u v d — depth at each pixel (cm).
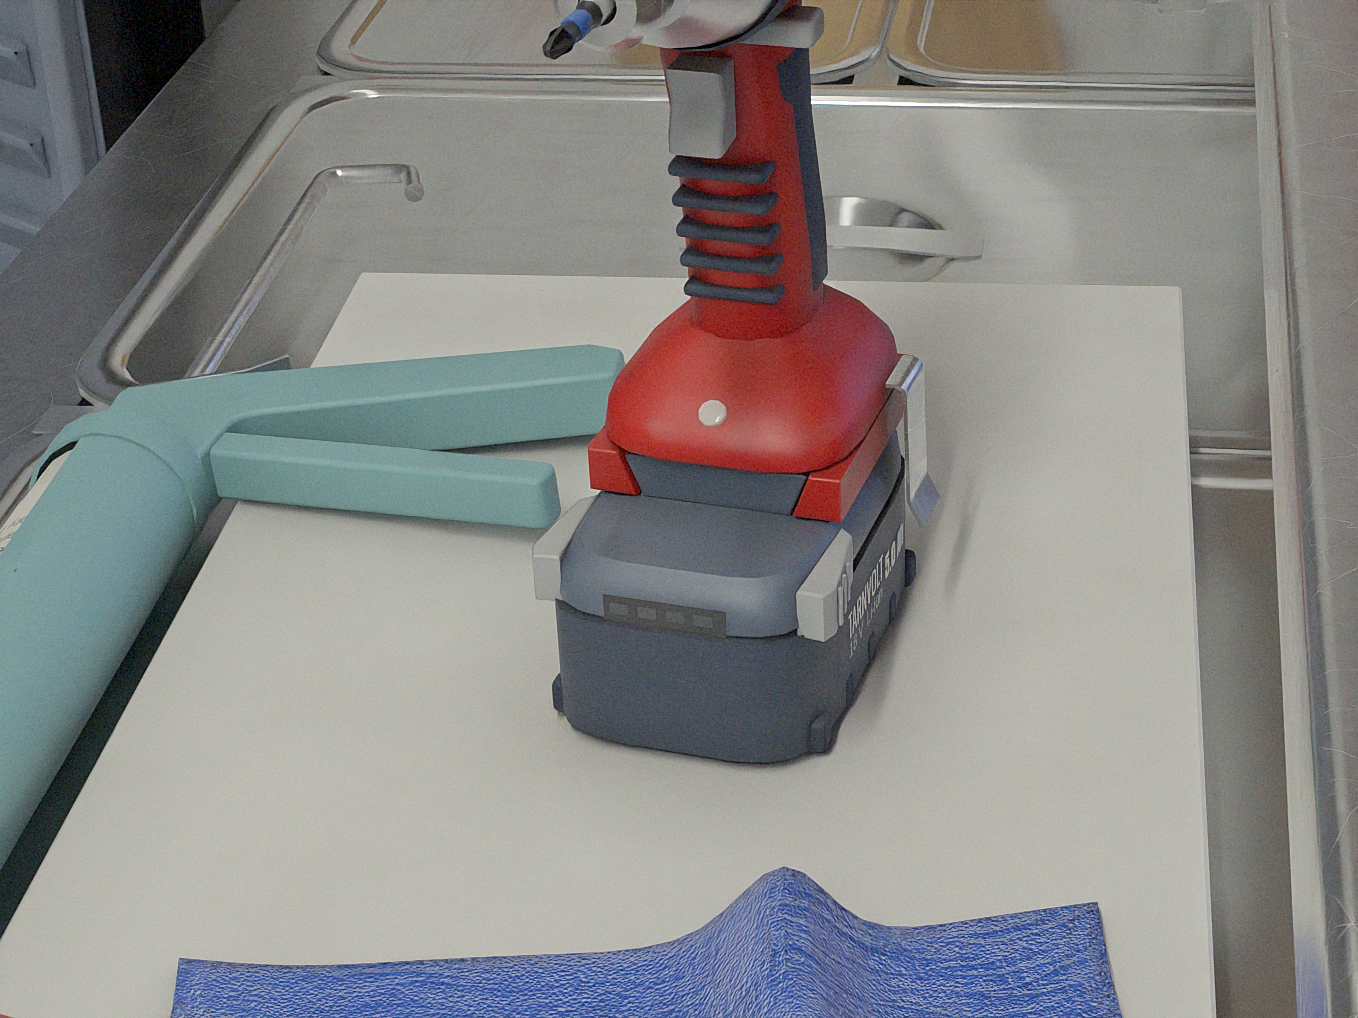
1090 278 105.4
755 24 67.6
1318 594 31.4
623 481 76.2
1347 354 36.4
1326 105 43.8
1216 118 118.6
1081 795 73.0
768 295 74.2
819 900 66.3
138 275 110.5
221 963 68.1
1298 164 41.9
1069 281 105.3
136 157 121.3
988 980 66.1
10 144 168.8
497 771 75.2
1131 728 75.6
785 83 71.3
